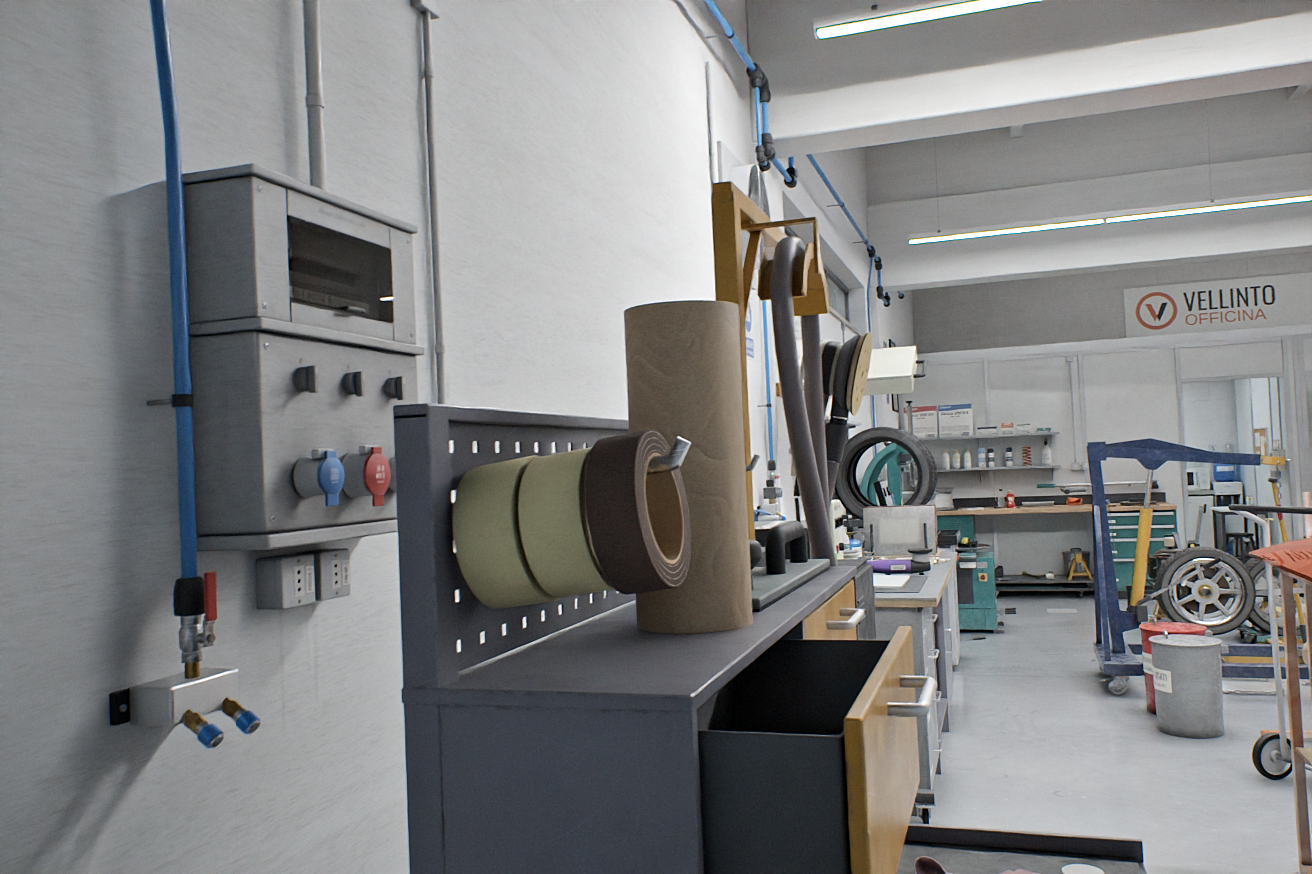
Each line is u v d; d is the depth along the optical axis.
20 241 1.193
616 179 3.101
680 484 0.806
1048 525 10.875
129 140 1.351
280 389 1.431
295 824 1.590
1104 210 8.684
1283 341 10.217
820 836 0.674
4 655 1.149
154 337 1.373
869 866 0.660
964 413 10.977
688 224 3.814
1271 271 12.647
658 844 0.685
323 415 1.519
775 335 1.486
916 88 4.670
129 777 1.300
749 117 4.891
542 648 0.882
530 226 2.505
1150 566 8.884
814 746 0.676
